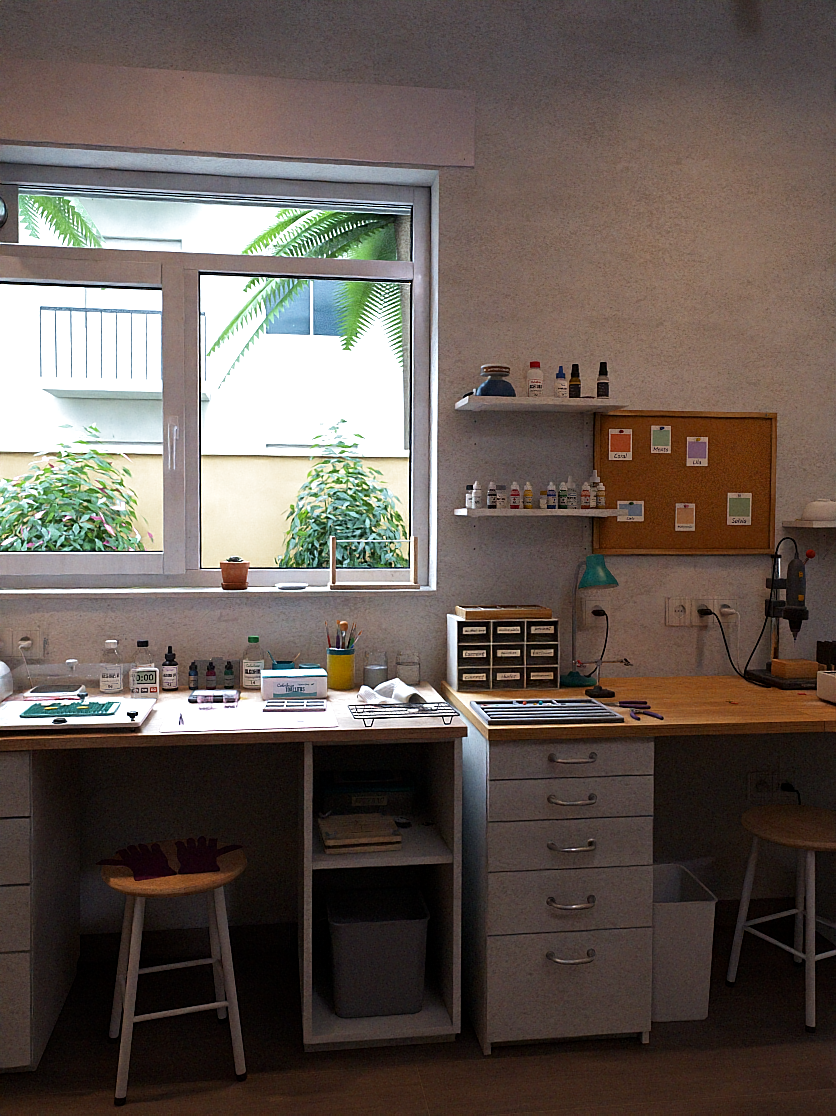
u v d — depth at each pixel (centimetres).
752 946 283.5
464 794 248.7
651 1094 211.5
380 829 234.1
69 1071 219.1
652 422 287.7
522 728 219.7
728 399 292.1
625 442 286.6
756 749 297.6
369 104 272.7
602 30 282.4
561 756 224.1
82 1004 248.4
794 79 291.1
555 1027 226.4
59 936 240.8
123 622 269.8
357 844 229.6
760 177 290.8
